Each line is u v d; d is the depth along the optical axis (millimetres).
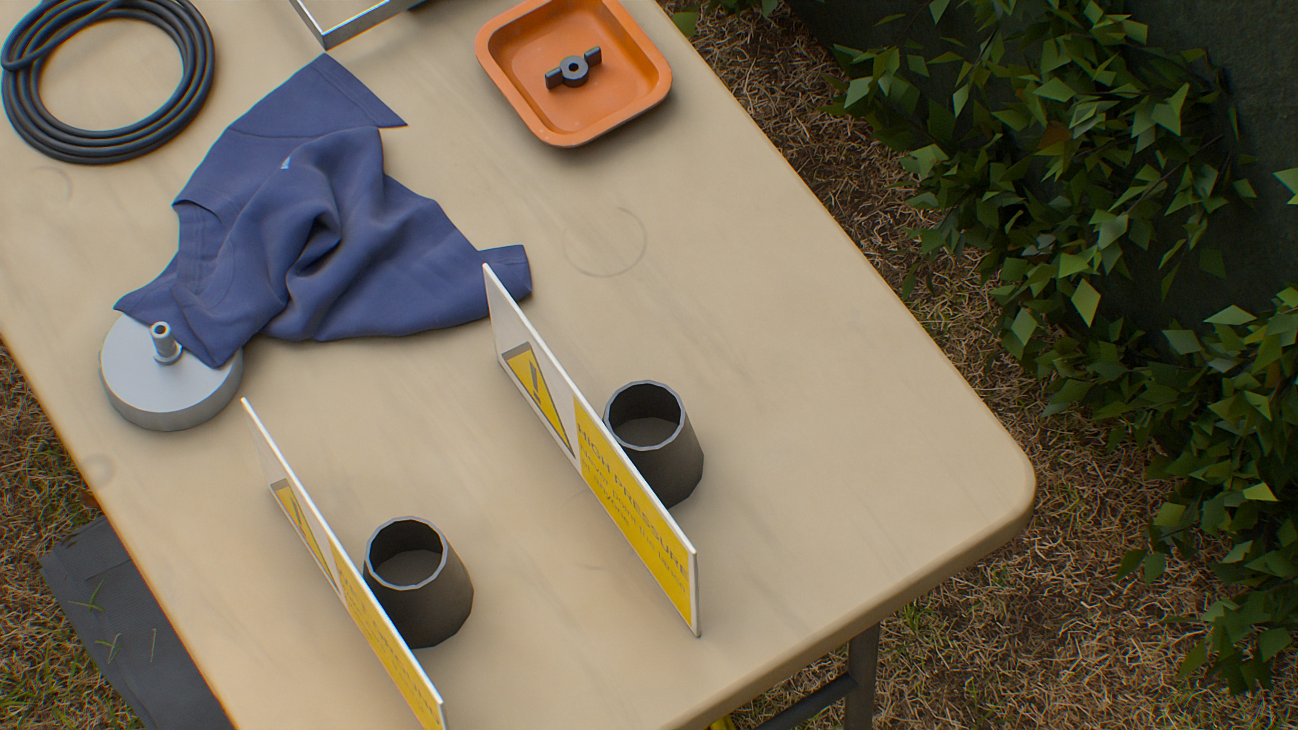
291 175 2143
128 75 2255
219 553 2029
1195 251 2536
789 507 2036
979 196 2771
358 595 1902
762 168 2189
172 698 2746
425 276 2125
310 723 1958
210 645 1991
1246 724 2736
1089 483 2882
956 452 2055
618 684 1968
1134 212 2577
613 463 1941
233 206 2167
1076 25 2319
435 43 2262
